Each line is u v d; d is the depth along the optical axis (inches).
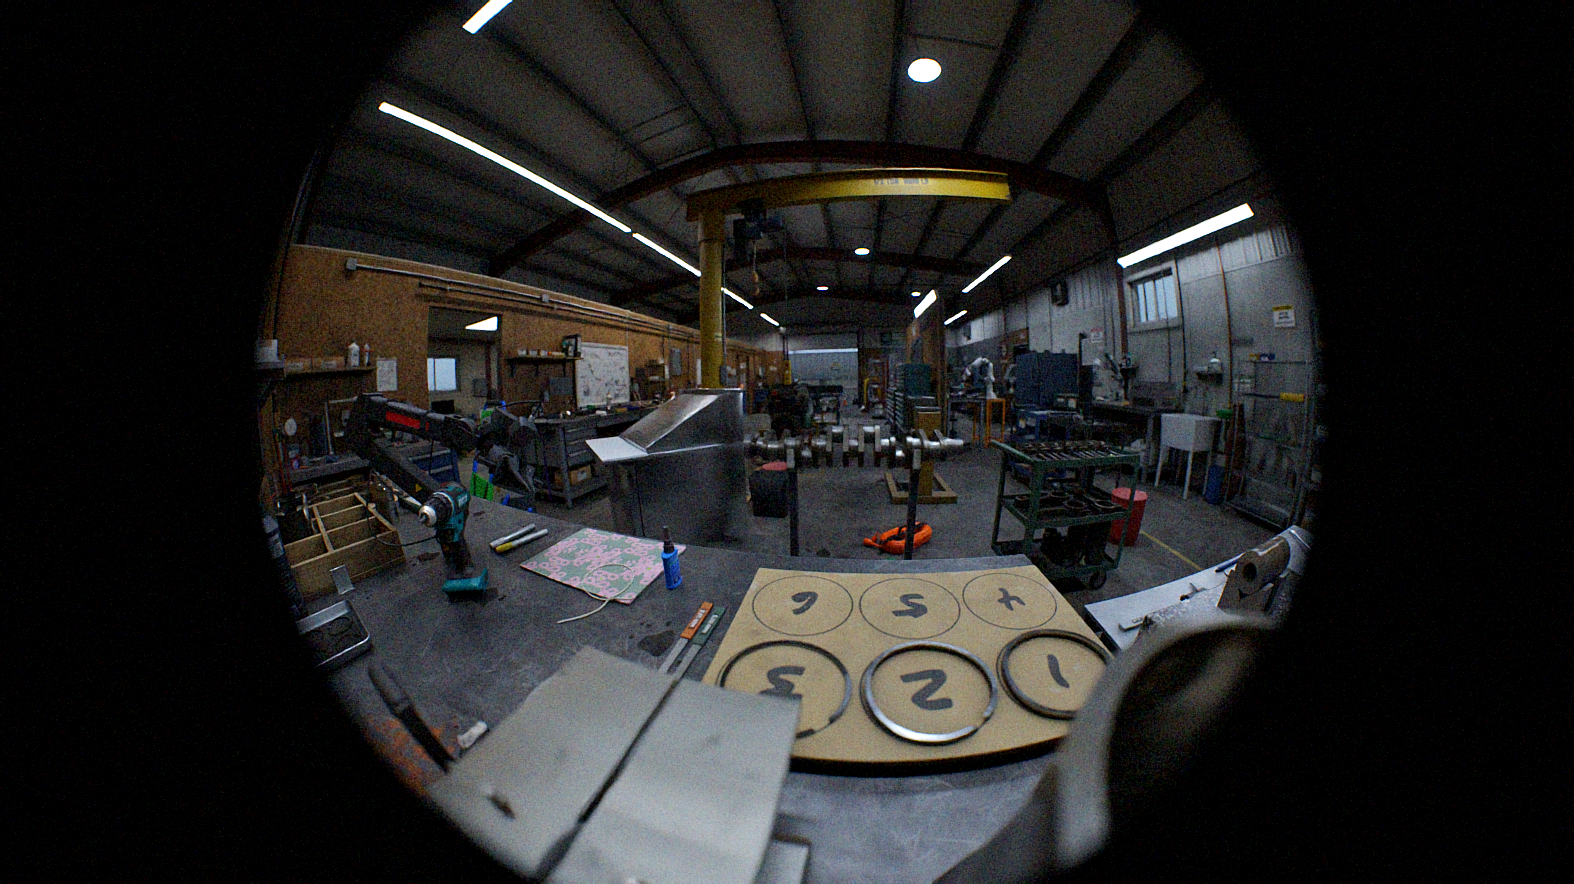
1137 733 2.16
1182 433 84.14
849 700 10.24
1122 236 127.20
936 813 5.45
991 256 303.13
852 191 111.31
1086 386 136.29
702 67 112.39
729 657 12.82
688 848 2.49
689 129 157.95
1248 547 36.99
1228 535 47.44
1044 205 183.22
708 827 2.99
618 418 151.18
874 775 7.47
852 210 262.85
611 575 20.41
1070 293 194.40
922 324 243.21
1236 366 62.76
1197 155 53.70
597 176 178.40
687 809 3.32
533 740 3.91
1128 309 133.87
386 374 64.13
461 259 192.62
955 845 4.03
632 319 211.68
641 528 66.51
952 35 76.50
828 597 17.46
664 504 69.83
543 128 118.68
